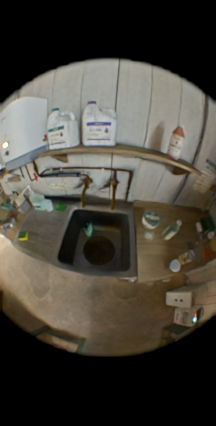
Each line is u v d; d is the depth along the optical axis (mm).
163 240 624
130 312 714
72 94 222
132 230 689
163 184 670
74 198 838
